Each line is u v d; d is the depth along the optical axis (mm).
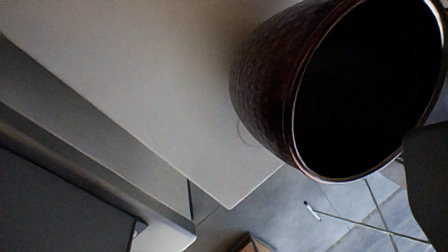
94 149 178
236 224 1469
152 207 187
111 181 167
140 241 190
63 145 152
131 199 172
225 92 161
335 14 55
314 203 1676
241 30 147
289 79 60
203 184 188
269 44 74
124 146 224
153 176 229
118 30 124
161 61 138
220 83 157
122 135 238
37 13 110
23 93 156
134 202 174
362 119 118
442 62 77
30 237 105
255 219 1515
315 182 1586
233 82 105
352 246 2194
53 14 112
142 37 129
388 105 106
